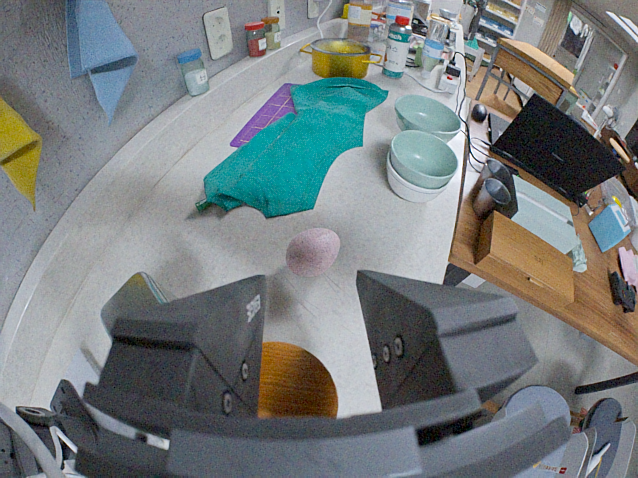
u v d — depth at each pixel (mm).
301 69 677
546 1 1627
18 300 212
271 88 609
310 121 473
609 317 372
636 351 296
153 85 365
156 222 392
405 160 409
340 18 822
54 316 272
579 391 793
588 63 2499
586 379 853
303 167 445
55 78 178
